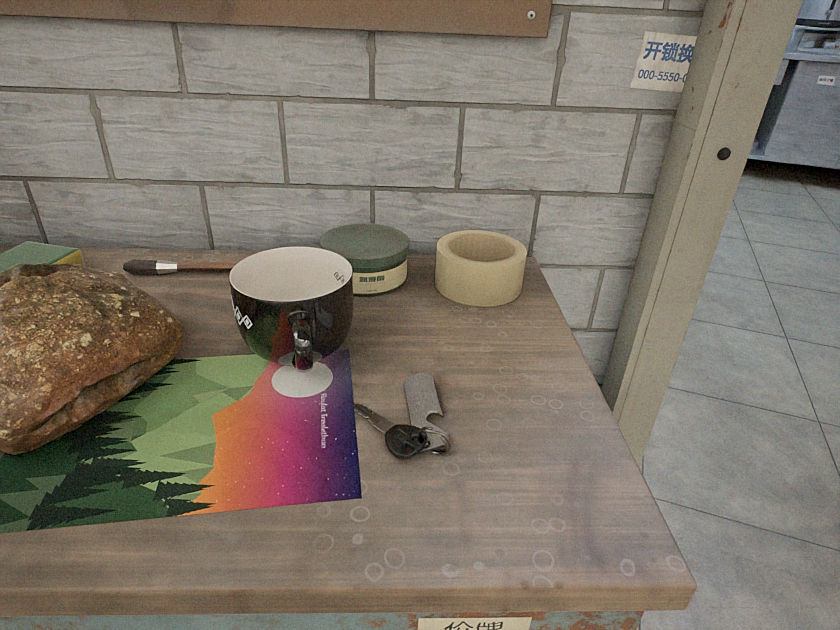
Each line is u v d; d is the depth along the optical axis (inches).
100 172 24.87
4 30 21.82
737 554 49.34
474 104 23.86
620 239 27.44
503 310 22.23
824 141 139.44
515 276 22.32
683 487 55.78
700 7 22.19
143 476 14.22
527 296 23.31
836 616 44.74
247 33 22.15
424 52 22.72
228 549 12.53
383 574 12.16
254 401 16.88
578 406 17.31
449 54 22.79
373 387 17.71
